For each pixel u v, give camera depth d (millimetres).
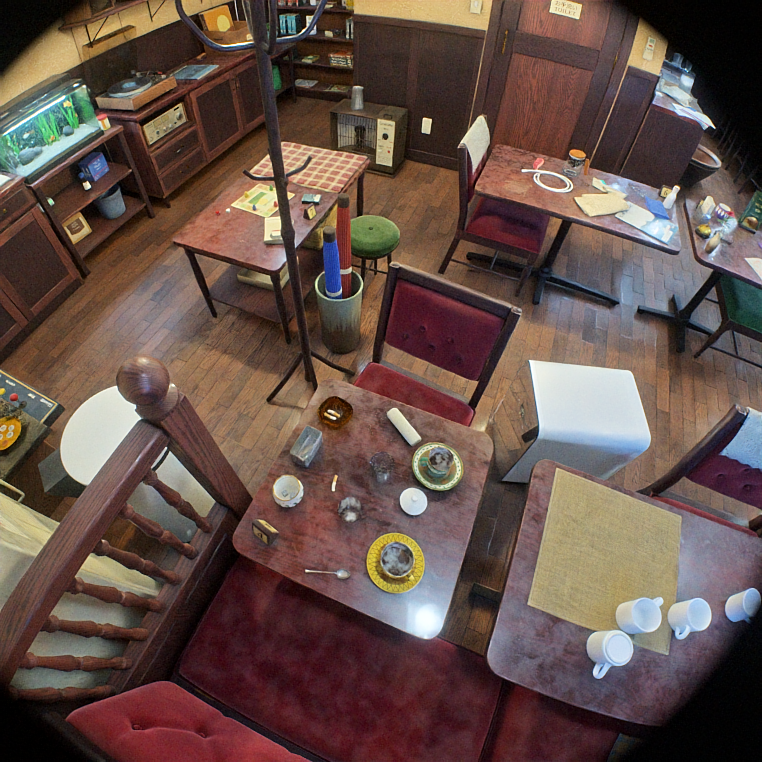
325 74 4162
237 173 3287
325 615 1133
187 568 1031
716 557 982
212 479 948
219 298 2209
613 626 904
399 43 2685
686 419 1952
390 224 2130
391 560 1002
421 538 1046
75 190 2482
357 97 2921
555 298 2437
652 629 829
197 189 3160
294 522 1071
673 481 1307
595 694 825
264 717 990
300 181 2144
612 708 803
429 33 2556
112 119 2456
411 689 1023
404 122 3028
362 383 1605
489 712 992
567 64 2357
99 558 1163
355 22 2674
